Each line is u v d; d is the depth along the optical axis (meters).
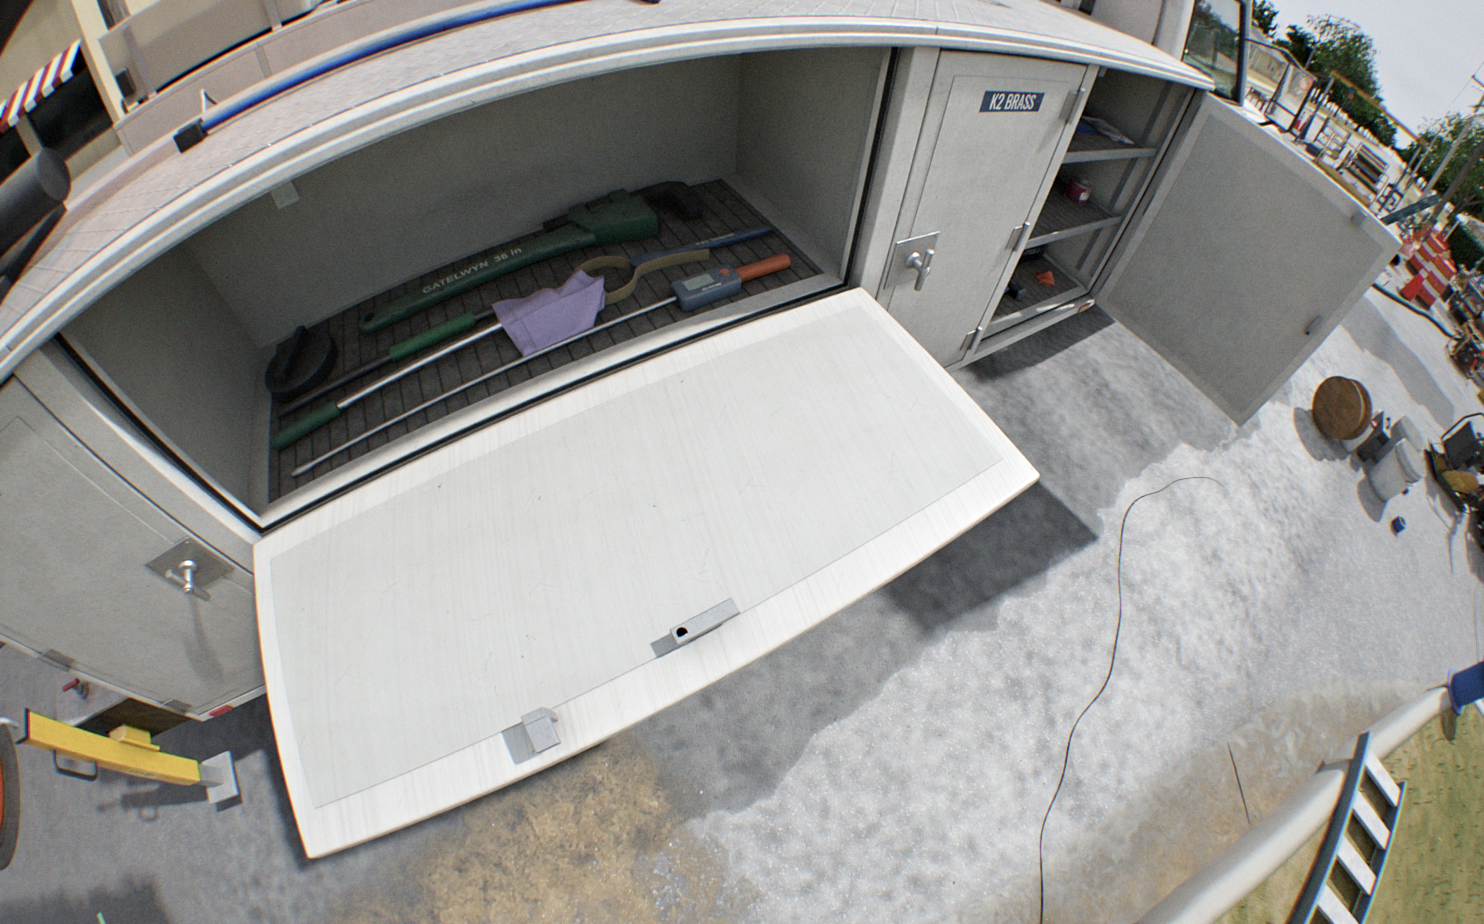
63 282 0.249
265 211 0.716
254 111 0.436
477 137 0.897
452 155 0.894
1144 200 1.517
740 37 0.530
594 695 0.602
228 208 0.340
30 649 0.370
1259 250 1.235
